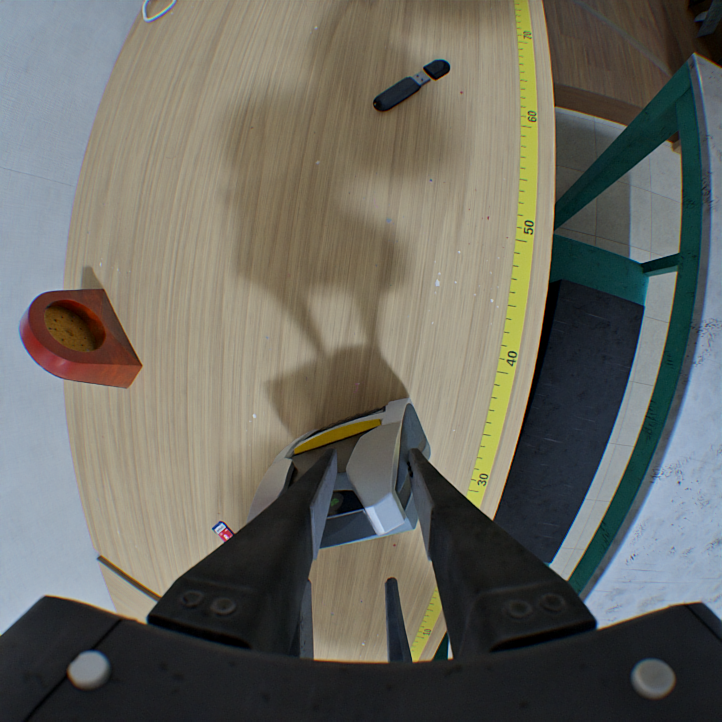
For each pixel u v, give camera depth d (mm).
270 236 260
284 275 261
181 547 347
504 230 214
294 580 69
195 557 342
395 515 133
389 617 142
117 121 295
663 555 187
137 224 299
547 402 737
